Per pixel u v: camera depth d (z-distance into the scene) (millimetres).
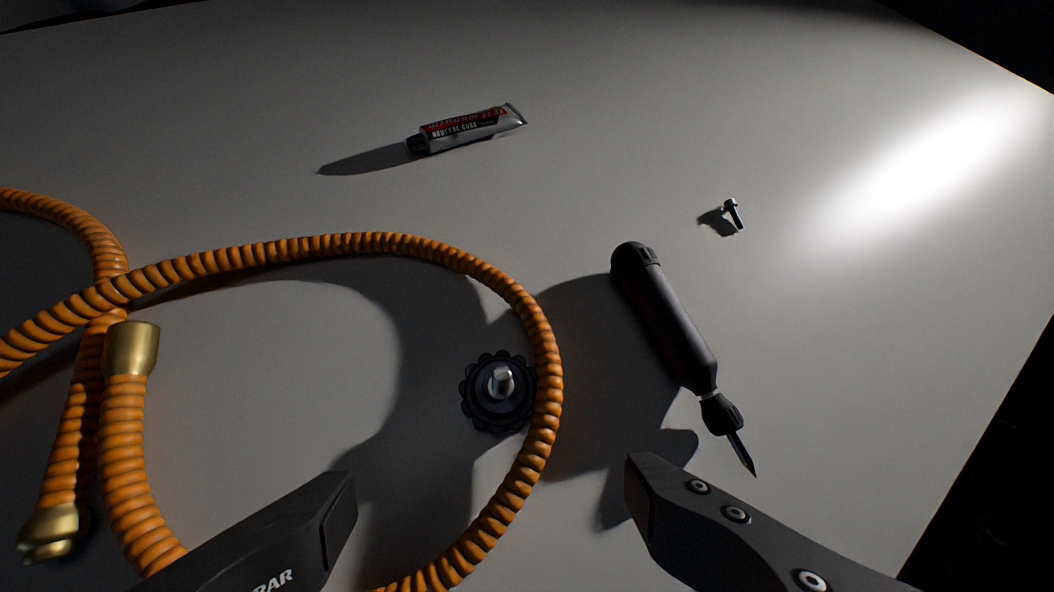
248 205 257
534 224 275
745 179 327
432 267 247
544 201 288
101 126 280
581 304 244
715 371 202
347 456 185
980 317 275
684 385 208
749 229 296
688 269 268
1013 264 309
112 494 154
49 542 143
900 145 383
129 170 262
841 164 354
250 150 283
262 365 203
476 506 180
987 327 271
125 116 288
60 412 181
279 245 223
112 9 358
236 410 190
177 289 220
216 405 190
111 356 177
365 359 211
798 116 389
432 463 188
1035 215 348
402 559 166
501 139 320
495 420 188
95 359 182
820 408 224
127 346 182
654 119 358
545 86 367
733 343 241
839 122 392
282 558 77
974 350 259
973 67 506
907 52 505
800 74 437
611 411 210
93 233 217
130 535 148
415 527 173
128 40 338
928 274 292
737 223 291
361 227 257
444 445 192
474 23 417
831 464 208
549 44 410
